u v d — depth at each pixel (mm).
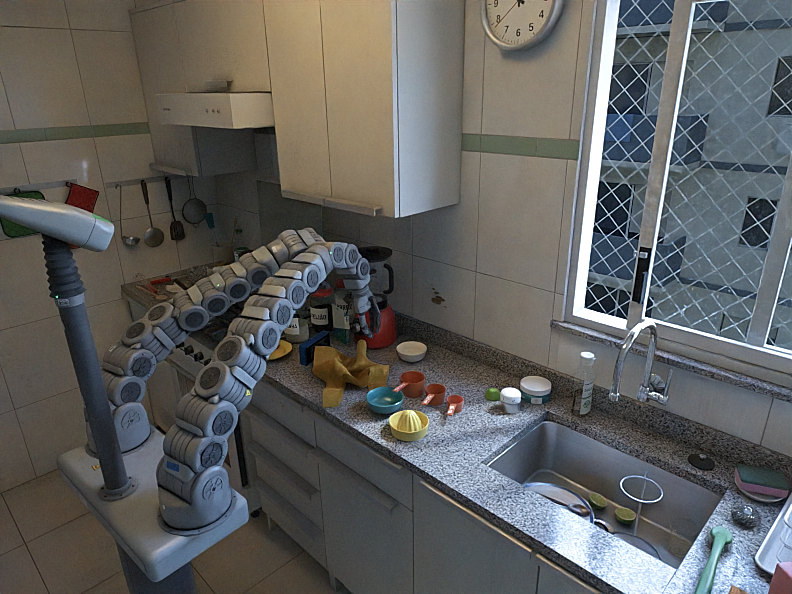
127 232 2786
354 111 1656
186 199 2961
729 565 1134
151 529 1276
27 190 2435
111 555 2301
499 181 1726
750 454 1394
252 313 1394
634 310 1553
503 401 1662
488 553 1375
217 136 2512
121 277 2821
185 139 2487
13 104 2326
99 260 2725
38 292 2570
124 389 1519
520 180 1672
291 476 2019
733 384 1374
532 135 1602
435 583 1579
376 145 1629
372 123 1616
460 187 1842
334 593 2109
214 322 2390
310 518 2047
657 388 1526
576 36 1435
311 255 1554
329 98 1720
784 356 1321
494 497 1332
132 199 2764
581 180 1549
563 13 1442
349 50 1600
